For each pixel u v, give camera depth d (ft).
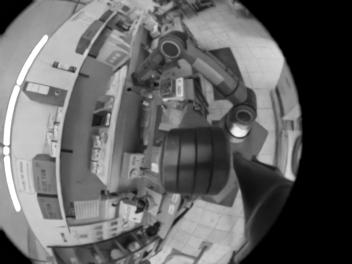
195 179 0.279
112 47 2.019
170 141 0.364
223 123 1.371
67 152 2.206
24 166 1.392
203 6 2.891
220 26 2.771
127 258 1.894
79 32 1.959
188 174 0.292
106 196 2.550
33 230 0.951
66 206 2.040
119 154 3.104
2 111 1.881
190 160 0.296
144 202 2.272
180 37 0.624
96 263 1.472
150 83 1.948
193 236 3.054
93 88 2.616
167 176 0.330
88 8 1.747
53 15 1.797
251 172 0.200
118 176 3.088
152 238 3.206
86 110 2.541
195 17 4.224
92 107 2.645
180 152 0.323
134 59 3.339
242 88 0.606
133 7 5.278
